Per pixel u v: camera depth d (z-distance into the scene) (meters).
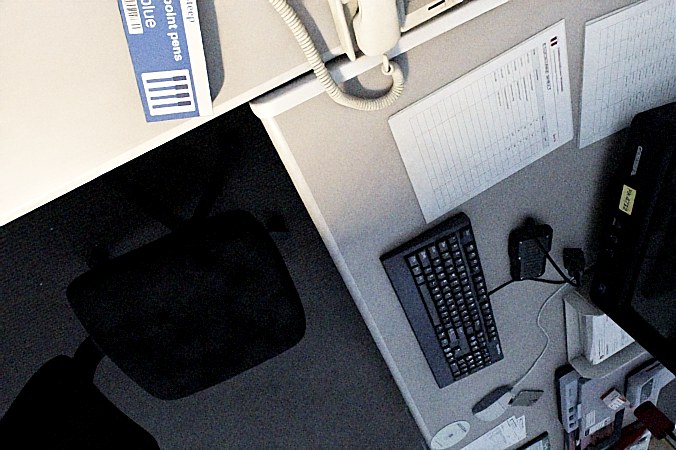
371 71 0.582
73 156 0.487
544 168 0.781
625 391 1.247
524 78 0.664
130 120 0.488
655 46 0.713
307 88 0.534
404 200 0.713
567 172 0.806
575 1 0.627
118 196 1.279
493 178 0.748
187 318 0.965
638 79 0.739
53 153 0.479
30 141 0.465
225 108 0.518
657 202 0.722
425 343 0.904
